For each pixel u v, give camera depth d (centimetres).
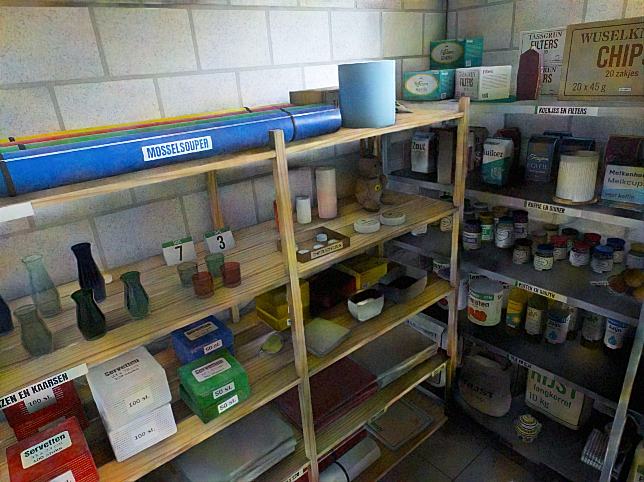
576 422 204.4
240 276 132.2
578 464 189.1
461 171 172.6
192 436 123.9
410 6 201.5
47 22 118.1
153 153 99.1
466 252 202.6
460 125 166.8
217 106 154.7
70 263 137.1
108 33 127.8
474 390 217.1
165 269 141.1
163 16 136.1
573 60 149.9
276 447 156.1
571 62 150.6
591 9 171.0
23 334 110.0
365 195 177.0
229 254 149.2
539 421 212.5
